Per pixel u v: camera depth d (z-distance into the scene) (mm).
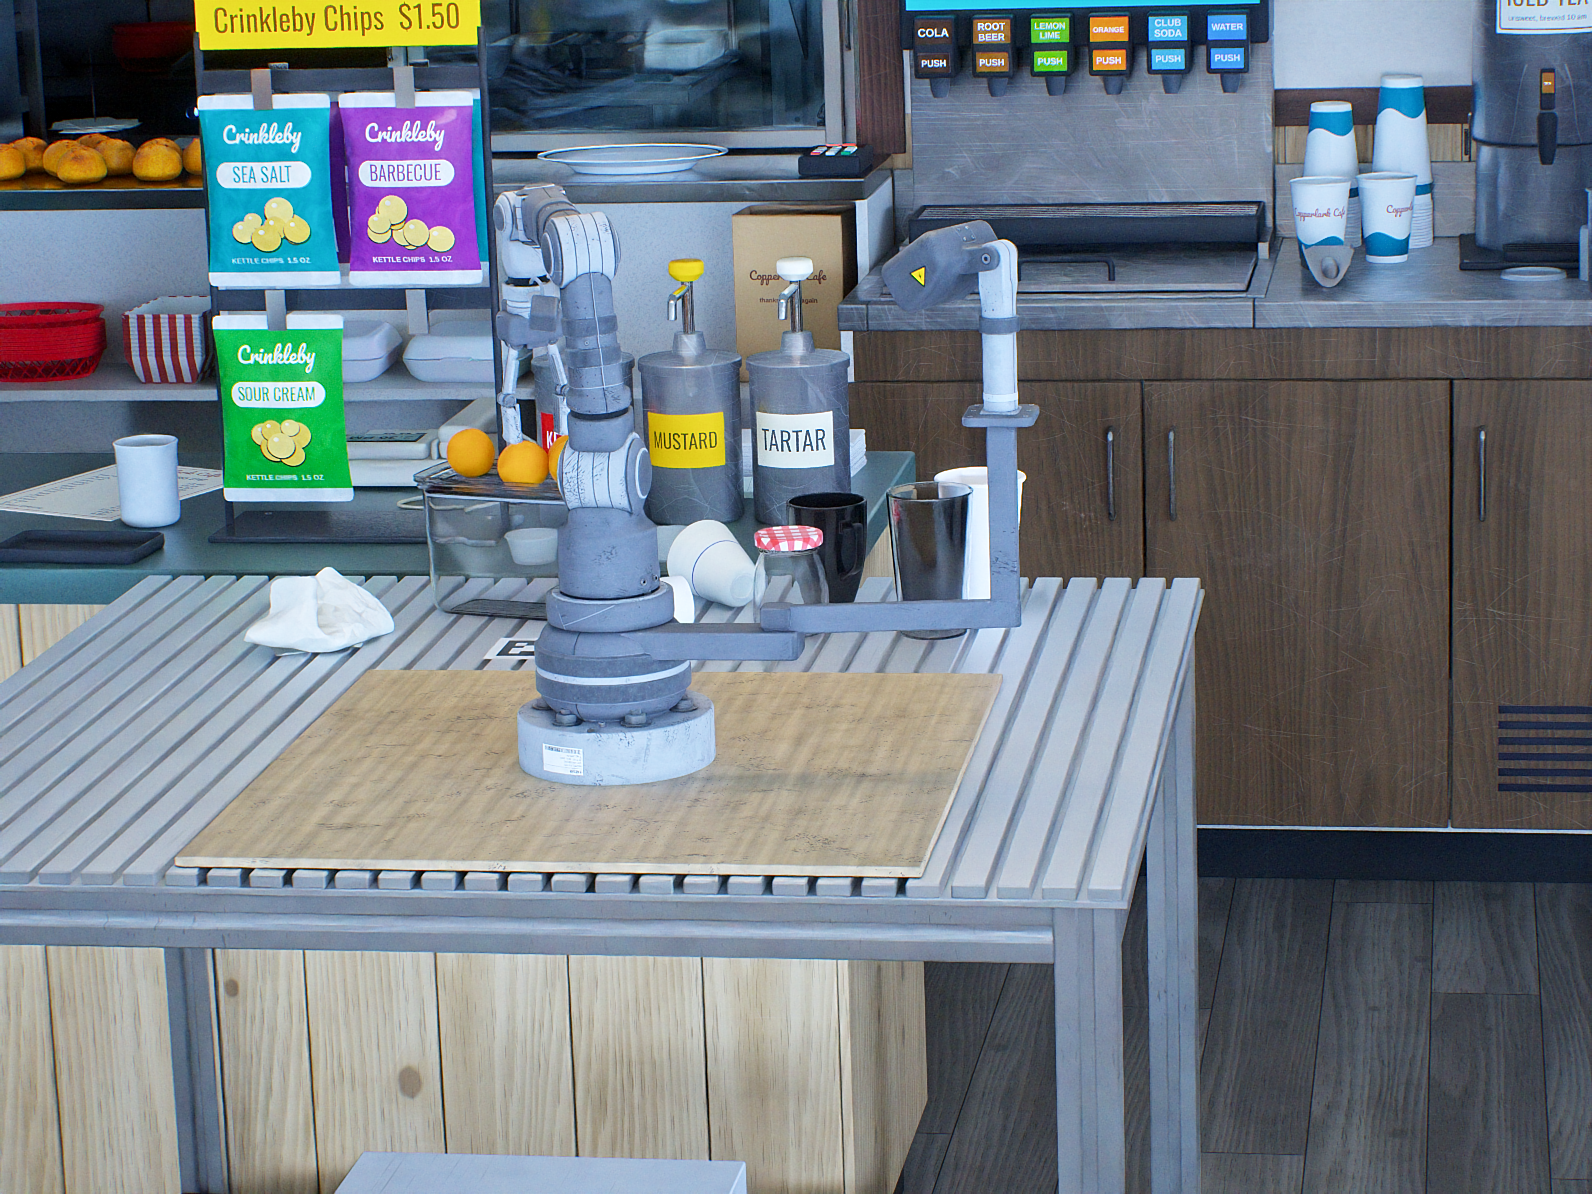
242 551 4383
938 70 6197
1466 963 5681
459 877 3172
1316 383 5826
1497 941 5772
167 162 6445
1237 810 5994
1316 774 5961
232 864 3195
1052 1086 5253
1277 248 6272
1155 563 5928
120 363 6762
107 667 3864
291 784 3399
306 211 4344
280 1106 4462
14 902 3230
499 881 3156
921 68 6201
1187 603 3968
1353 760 5947
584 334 3329
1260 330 5841
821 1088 4351
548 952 3167
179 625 4049
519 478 3952
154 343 6518
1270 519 5884
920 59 6198
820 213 6393
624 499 3355
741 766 3405
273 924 3209
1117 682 3675
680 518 4421
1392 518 5853
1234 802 5992
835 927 3135
